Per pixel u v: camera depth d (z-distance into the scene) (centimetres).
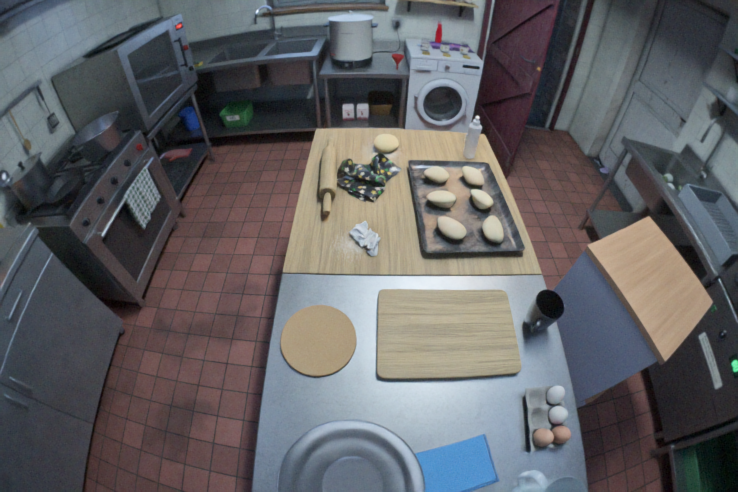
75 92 131.3
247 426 136.2
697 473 73.4
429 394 67.0
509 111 229.4
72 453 92.4
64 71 118.2
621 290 76.4
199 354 159.2
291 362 70.9
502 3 204.7
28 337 83.7
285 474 47.2
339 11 238.5
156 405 137.3
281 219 224.8
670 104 171.9
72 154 149.4
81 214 115.4
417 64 226.3
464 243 94.6
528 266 89.4
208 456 123.9
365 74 225.7
